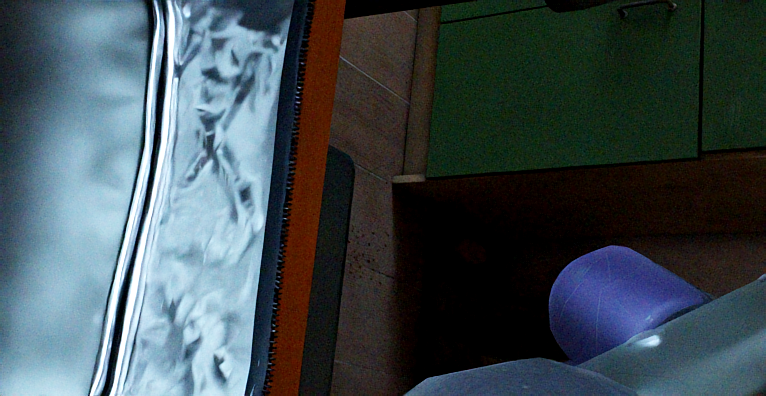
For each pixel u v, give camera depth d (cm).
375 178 214.8
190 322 27.1
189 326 27.0
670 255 237.7
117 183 28.3
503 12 214.4
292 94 26.9
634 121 191.6
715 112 183.7
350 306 204.3
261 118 27.8
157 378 27.2
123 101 28.7
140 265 28.4
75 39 27.4
